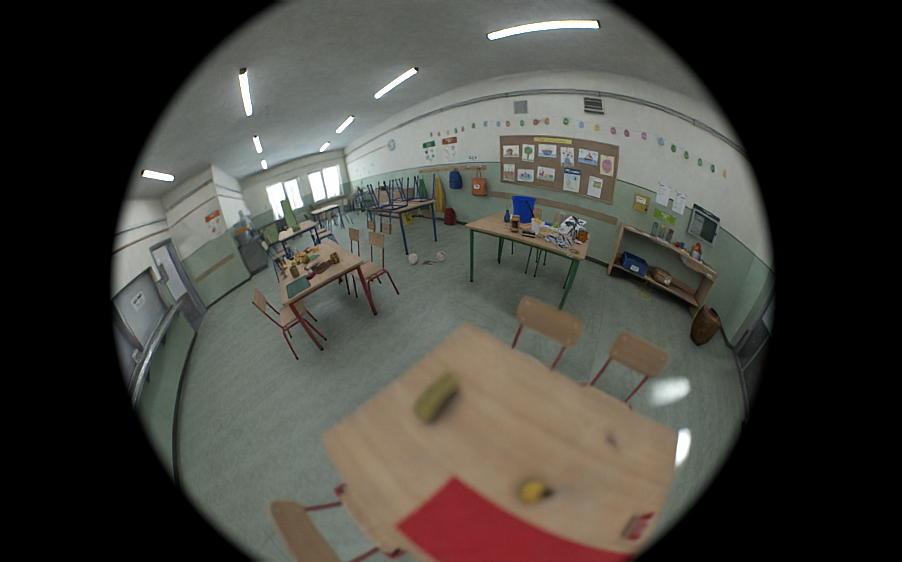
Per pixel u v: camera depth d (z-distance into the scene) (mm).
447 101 2643
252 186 4169
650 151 1013
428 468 386
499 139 2546
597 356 1213
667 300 1510
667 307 1412
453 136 3089
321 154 5763
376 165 5307
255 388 1069
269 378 1192
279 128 1997
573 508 194
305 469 641
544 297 1918
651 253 1652
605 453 299
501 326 1652
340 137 4460
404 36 758
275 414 923
